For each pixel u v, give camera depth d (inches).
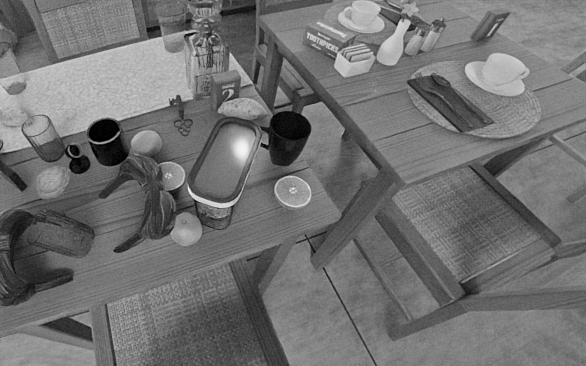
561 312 41.52
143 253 21.89
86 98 32.25
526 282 44.51
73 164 26.52
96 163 27.08
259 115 28.02
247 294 30.64
